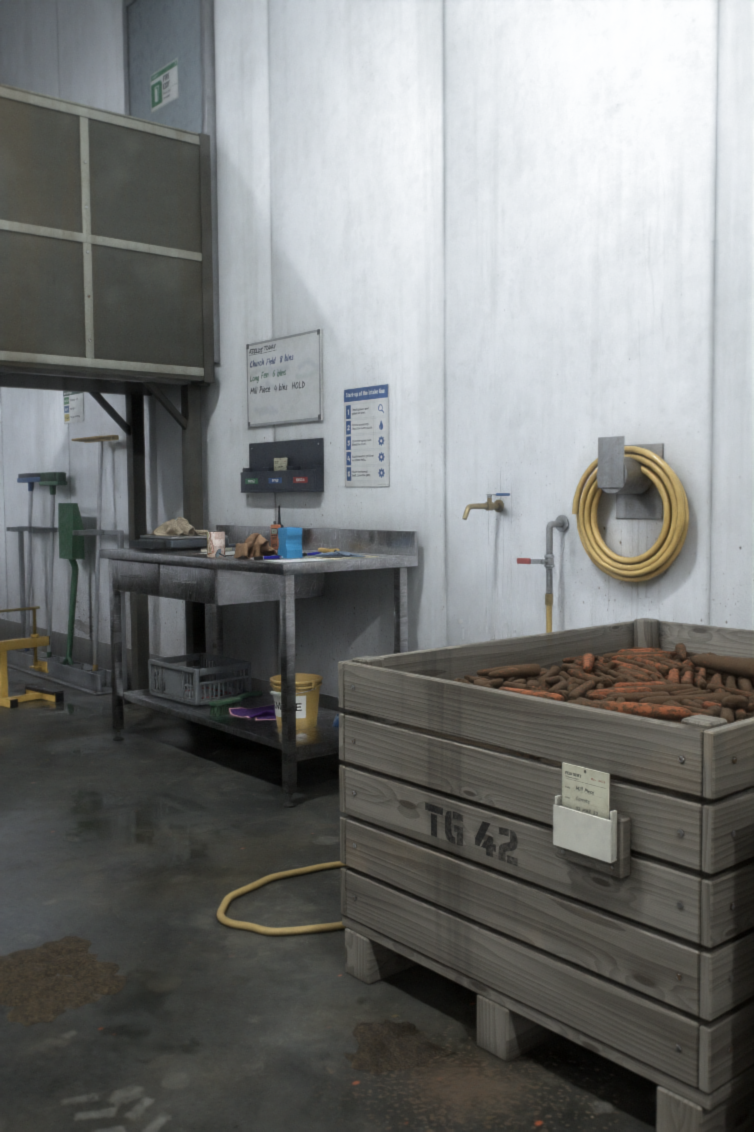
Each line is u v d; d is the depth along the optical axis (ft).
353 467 14.607
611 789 6.052
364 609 14.603
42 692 19.216
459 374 12.932
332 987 7.884
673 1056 5.813
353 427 14.563
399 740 7.488
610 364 11.174
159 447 18.911
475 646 8.886
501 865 6.766
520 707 6.569
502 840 6.748
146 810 12.373
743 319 9.961
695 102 10.238
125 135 15.777
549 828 6.498
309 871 10.244
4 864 10.583
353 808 7.942
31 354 14.977
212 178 16.911
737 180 9.937
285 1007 7.581
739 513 10.095
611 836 5.888
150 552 14.834
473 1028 7.263
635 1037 6.008
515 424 12.261
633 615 11.108
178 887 9.925
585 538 11.245
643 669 8.680
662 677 8.556
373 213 14.032
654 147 10.621
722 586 10.276
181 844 11.153
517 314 12.152
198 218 16.654
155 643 19.403
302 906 9.444
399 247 13.666
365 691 7.759
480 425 12.699
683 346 10.478
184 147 16.433
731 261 10.027
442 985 7.903
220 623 17.027
